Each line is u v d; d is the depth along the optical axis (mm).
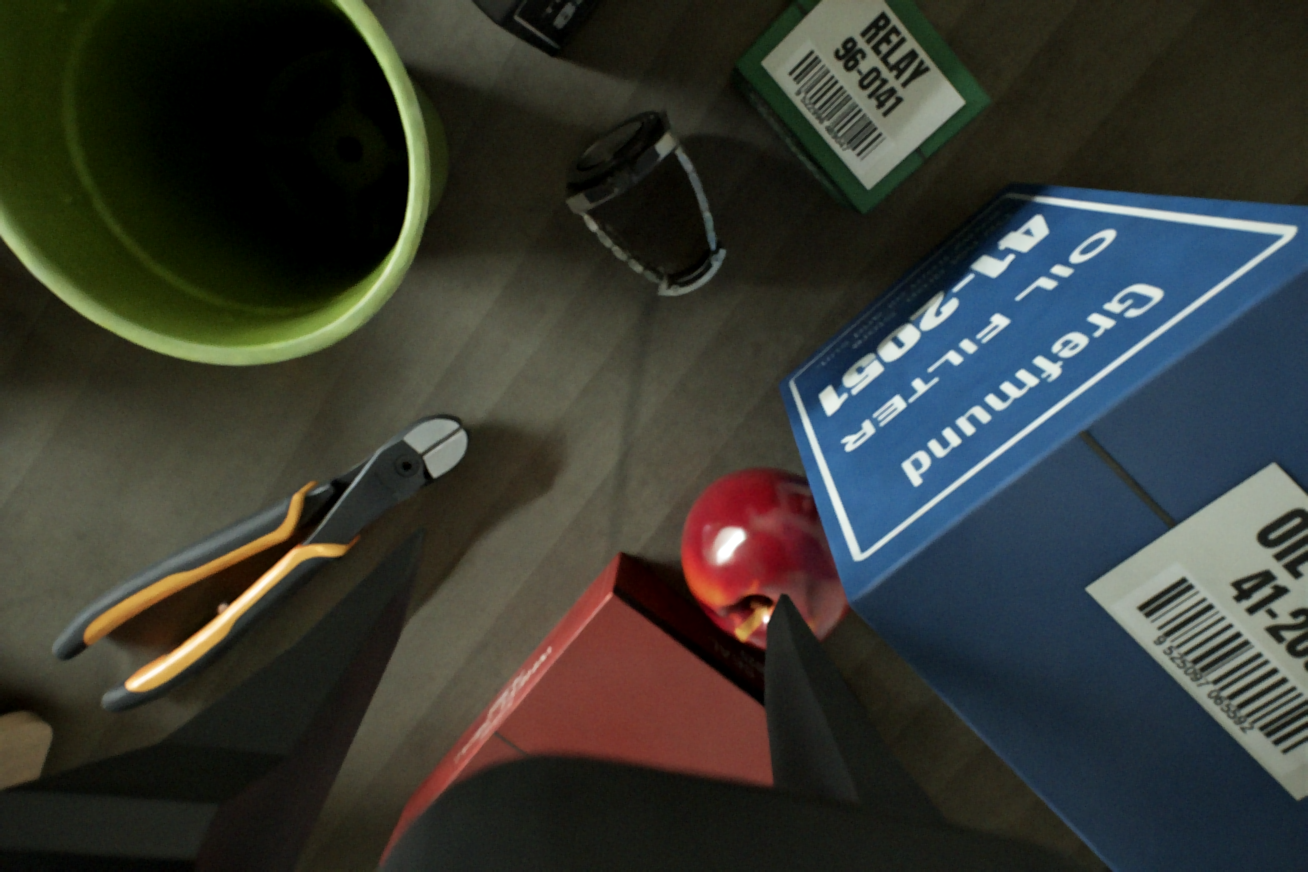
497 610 412
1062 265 250
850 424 275
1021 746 201
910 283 344
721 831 51
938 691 199
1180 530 186
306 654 148
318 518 393
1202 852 205
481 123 356
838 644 408
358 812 443
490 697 424
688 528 354
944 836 56
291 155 358
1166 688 195
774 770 181
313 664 147
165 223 305
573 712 378
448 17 346
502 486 396
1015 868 55
